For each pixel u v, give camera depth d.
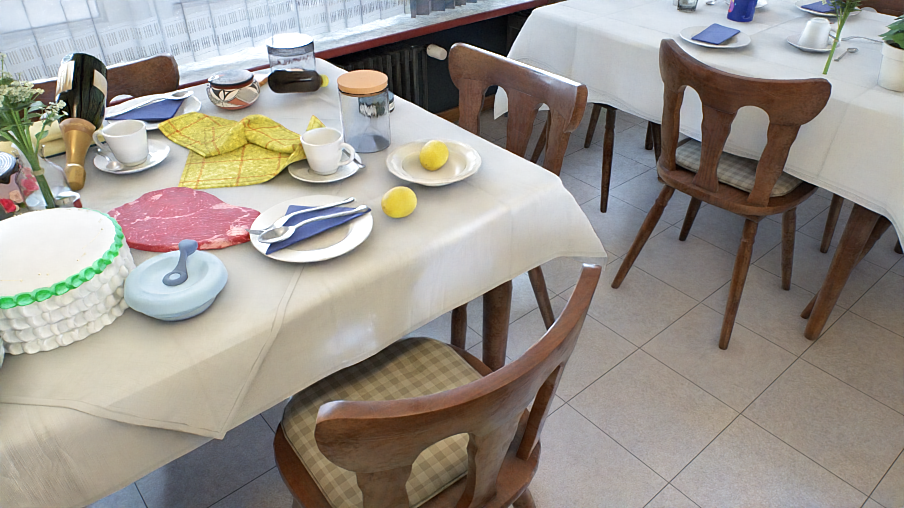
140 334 0.872
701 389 1.786
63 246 0.846
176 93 1.489
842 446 1.630
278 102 1.534
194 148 1.316
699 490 1.527
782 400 1.754
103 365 0.825
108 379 0.805
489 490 0.958
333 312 0.974
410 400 0.703
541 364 0.773
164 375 0.823
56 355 0.840
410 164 1.249
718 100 1.604
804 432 1.666
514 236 1.186
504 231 1.161
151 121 1.423
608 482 1.544
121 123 1.257
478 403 0.728
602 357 1.888
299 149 1.210
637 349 1.915
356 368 1.196
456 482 1.024
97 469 0.814
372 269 0.998
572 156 2.940
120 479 0.844
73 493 0.810
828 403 1.745
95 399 0.781
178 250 0.945
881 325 2.002
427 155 1.205
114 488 0.844
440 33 2.952
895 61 1.552
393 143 1.354
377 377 1.174
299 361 0.972
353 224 1.067
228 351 0.867
